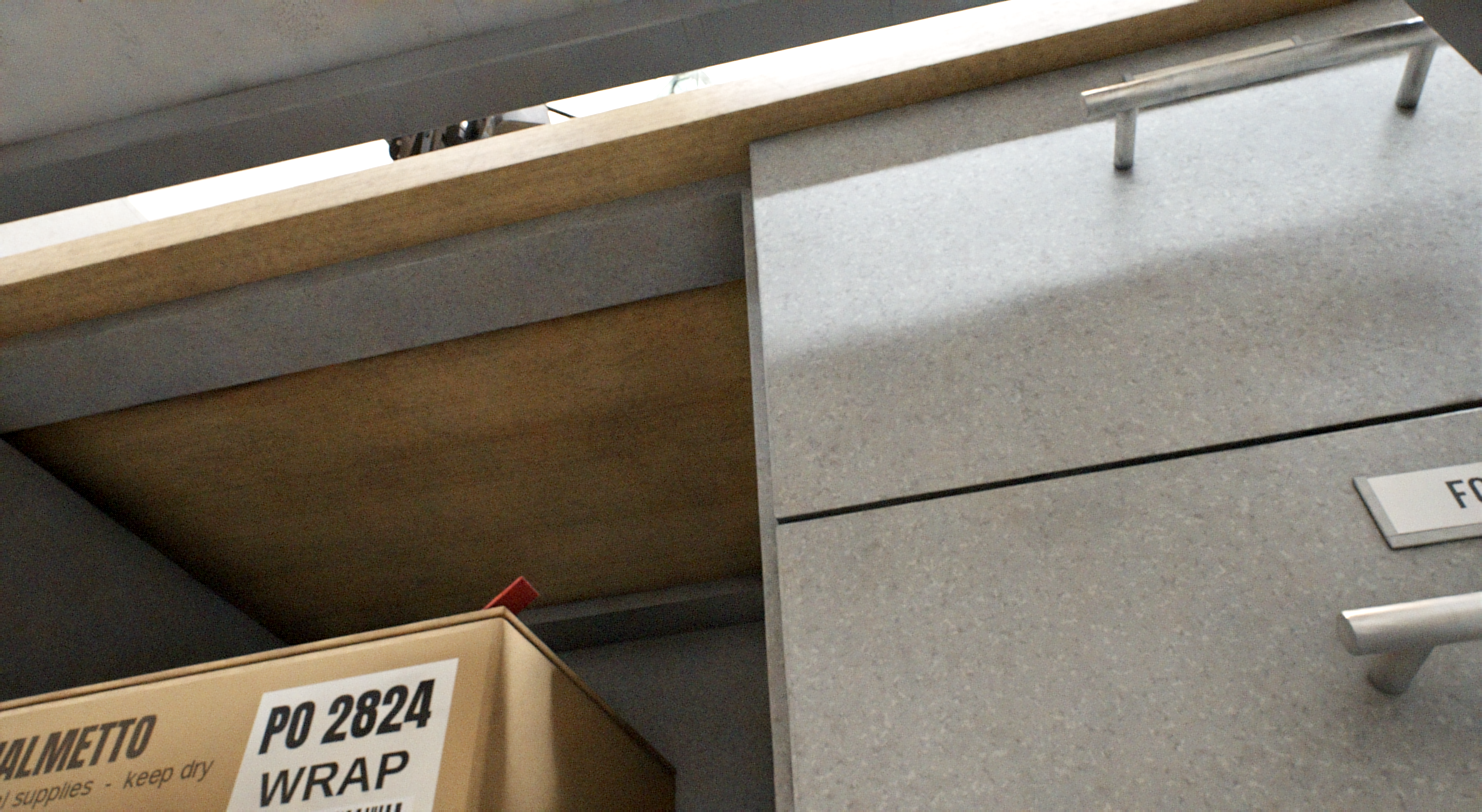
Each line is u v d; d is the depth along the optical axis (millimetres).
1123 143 442
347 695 403
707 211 561
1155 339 384
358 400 704
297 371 651
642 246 579
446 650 403
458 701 385
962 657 318
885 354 414
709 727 899
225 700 421
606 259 586
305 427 725
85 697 447
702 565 903
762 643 942
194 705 424
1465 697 275
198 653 835
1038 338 399
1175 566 321
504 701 392
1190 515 331
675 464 780
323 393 696
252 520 816
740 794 851
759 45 471
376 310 611
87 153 503
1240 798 272
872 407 396
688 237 576
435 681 394
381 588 911
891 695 316
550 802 410
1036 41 507
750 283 495
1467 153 408
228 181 1904
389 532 839
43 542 709
